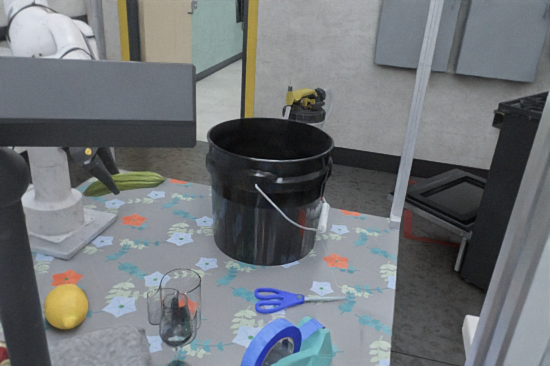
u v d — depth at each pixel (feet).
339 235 4.223
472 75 11.132
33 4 2.974
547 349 0.419
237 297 3.353
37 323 0.766
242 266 3.691
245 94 12.562
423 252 9.125
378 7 11.004
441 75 11.286
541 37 10.050
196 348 2.894
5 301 0.721
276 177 3.348
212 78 20.414
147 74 0.630
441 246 9.375
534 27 10.005
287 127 4.161
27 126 0.595
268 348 2.390
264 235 3.579
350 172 12.356
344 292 3.497
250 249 3.654
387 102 11.824
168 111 0.620
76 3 11.673
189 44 15.724
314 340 2.727
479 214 7.807
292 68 12.019
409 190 9.403
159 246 3.851
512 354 0.425
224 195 3.557
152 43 13.376
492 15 10.092
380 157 12.422
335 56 11.663
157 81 0.630
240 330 3.061
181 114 0.623
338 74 11.820
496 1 9.972
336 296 3.448
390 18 10.565
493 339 0.458
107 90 0.614
